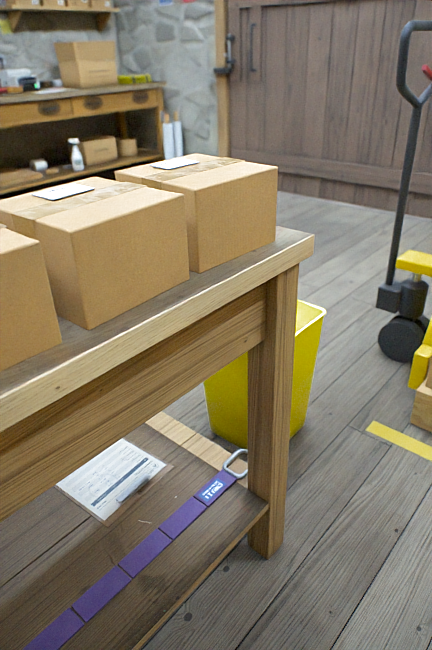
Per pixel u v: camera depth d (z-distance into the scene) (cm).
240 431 155.3
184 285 71.1
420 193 350.2
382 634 108.8
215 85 437.5
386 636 108.5
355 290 259.4
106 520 111.2
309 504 140.1
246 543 129.7
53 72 455.3
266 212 81.1
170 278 69.2
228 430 159.9
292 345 97.6
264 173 77.6
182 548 104.7
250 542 127.5
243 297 83.1
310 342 146.9
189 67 448.8
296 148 402.3
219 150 451.2
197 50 435.5
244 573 122.4
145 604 94.4
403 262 183.0
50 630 90.2
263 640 108.5
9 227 62.6
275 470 110.6
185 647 107.7
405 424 168.0
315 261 295.4
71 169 442.3
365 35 332.8
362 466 152.0
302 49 365.9
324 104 371.4
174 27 442.2
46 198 65.4
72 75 423.2
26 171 423.8
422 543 128.2
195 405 180.2
